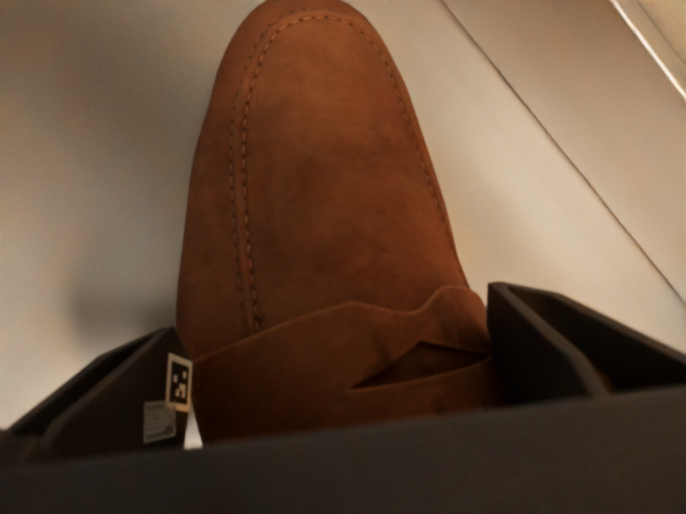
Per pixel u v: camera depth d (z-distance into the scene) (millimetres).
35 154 144
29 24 150
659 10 164
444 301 102
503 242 199
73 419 67
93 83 154
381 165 123
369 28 150
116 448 76
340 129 124
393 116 138
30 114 146
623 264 220
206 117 138
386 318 95
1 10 148
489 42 206
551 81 197
